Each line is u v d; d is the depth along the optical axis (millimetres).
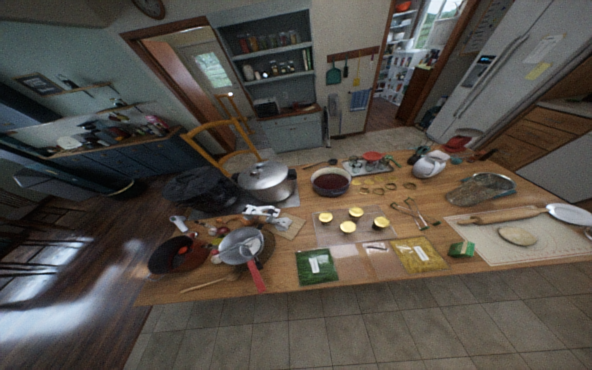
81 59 1743
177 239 789
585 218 662
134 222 2204
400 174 1021
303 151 2963
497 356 929
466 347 970
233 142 3525
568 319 994
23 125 2092
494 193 643
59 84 1928
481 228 699
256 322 1204
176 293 683
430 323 1068
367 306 1180
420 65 2503
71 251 1981
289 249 756
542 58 1290
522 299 1090
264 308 1262
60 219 2494
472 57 2102
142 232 2045
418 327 1062
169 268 743
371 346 1029
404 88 3588
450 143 1079
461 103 1937
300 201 972
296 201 972
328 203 929
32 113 2017
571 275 1145
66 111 2217
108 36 1606
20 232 2397
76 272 1749
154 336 1230
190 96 2361
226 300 1341
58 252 1999
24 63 1727
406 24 3230
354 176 1064
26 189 2761
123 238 2016
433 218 767
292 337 1114
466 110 1955
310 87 2234
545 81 1329
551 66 1256
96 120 2285
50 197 2984
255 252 659
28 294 1638
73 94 2038
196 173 911
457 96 2021
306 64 1839
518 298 1096
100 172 2768
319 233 795
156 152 2473
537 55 1311
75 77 1882
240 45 1658
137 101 2189
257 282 512
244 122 3671
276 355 1061
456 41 1917
